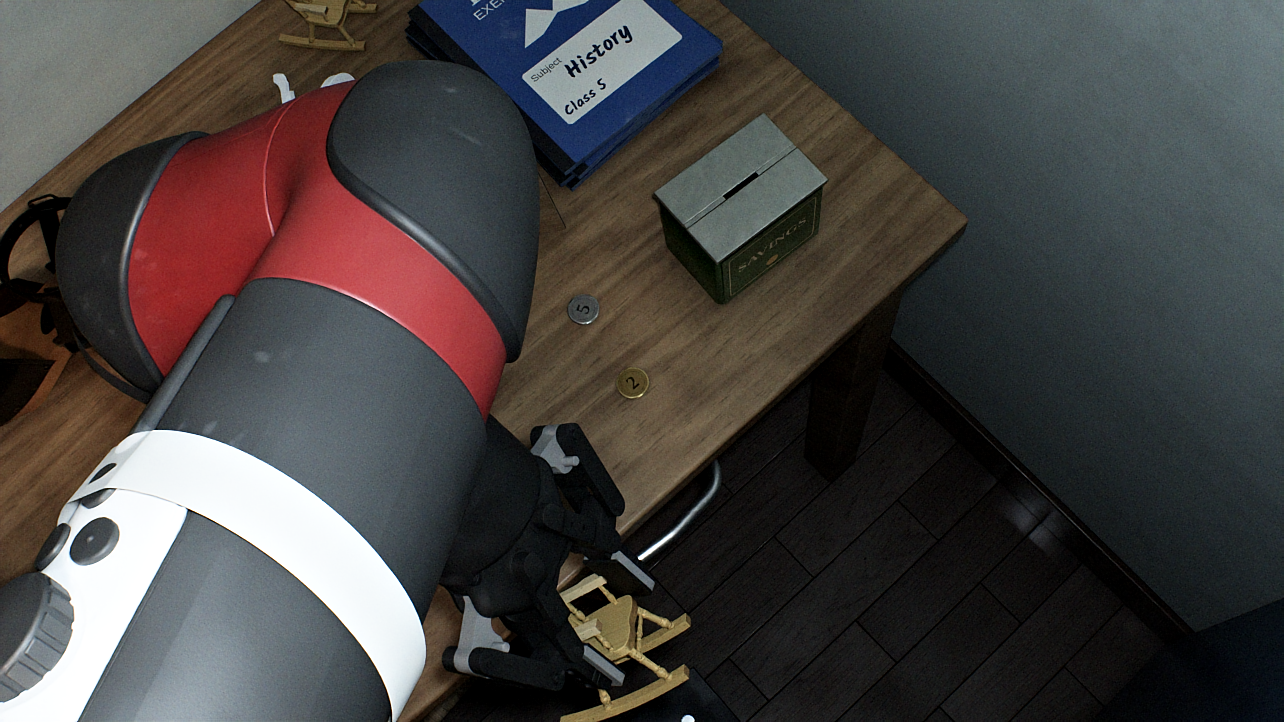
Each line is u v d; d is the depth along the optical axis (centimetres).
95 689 24.1
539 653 60.8
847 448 155.2
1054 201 105.8
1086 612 157.7
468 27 103.5
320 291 31.0
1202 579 134.9
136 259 41.9
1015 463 156.0
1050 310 120.8
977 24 96.2
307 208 33.7
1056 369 129.0
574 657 60.6
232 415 28.4
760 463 167.8
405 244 33.3
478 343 34.2
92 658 24.2
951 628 158.5
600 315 96.9
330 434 28.9
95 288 42.6
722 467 168.0
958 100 107.0
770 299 96.3
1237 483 113.2
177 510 26.7
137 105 107.0
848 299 95.8
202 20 108.3
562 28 102.7
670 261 97.9
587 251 98.8
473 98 38.6
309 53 107.2
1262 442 104.4
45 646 24.1
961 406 159.1
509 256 36.1
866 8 108.4
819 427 149.3
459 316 33.6
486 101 39.1
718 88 102.8
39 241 103.2
